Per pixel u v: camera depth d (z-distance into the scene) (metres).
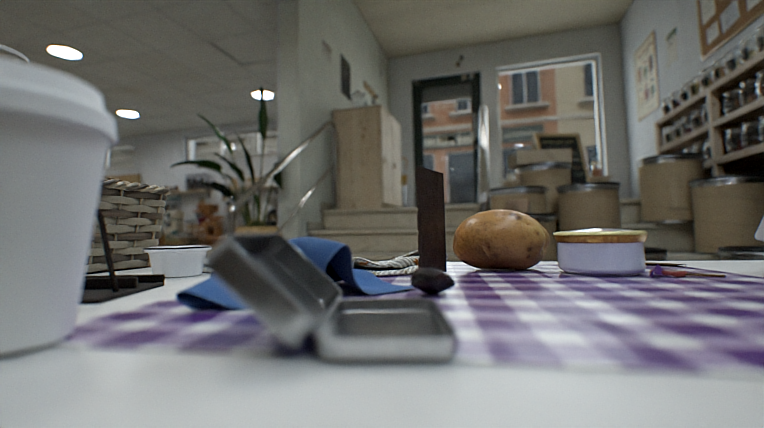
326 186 3.591
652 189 2.465
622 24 5.025
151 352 0.172
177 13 3.391
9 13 3.341
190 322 0.226
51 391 0.130
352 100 4.384
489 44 5.603
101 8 3.296
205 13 3.399
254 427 0.104
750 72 2.182
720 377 0.132
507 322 0.212
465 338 0.182
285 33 3.210
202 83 4.965
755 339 0.171
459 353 0.160
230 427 0.104
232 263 0.157
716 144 2.407
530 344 0.170
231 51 4.144
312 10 3.446
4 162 0.162
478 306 0.258
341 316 0.231
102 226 0.318
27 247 0.169
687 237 2.416
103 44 3.913
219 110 6.054
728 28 2.841
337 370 0.146
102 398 0.124
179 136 7.171
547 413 0.109
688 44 3.424
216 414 0.112
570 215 2.329
